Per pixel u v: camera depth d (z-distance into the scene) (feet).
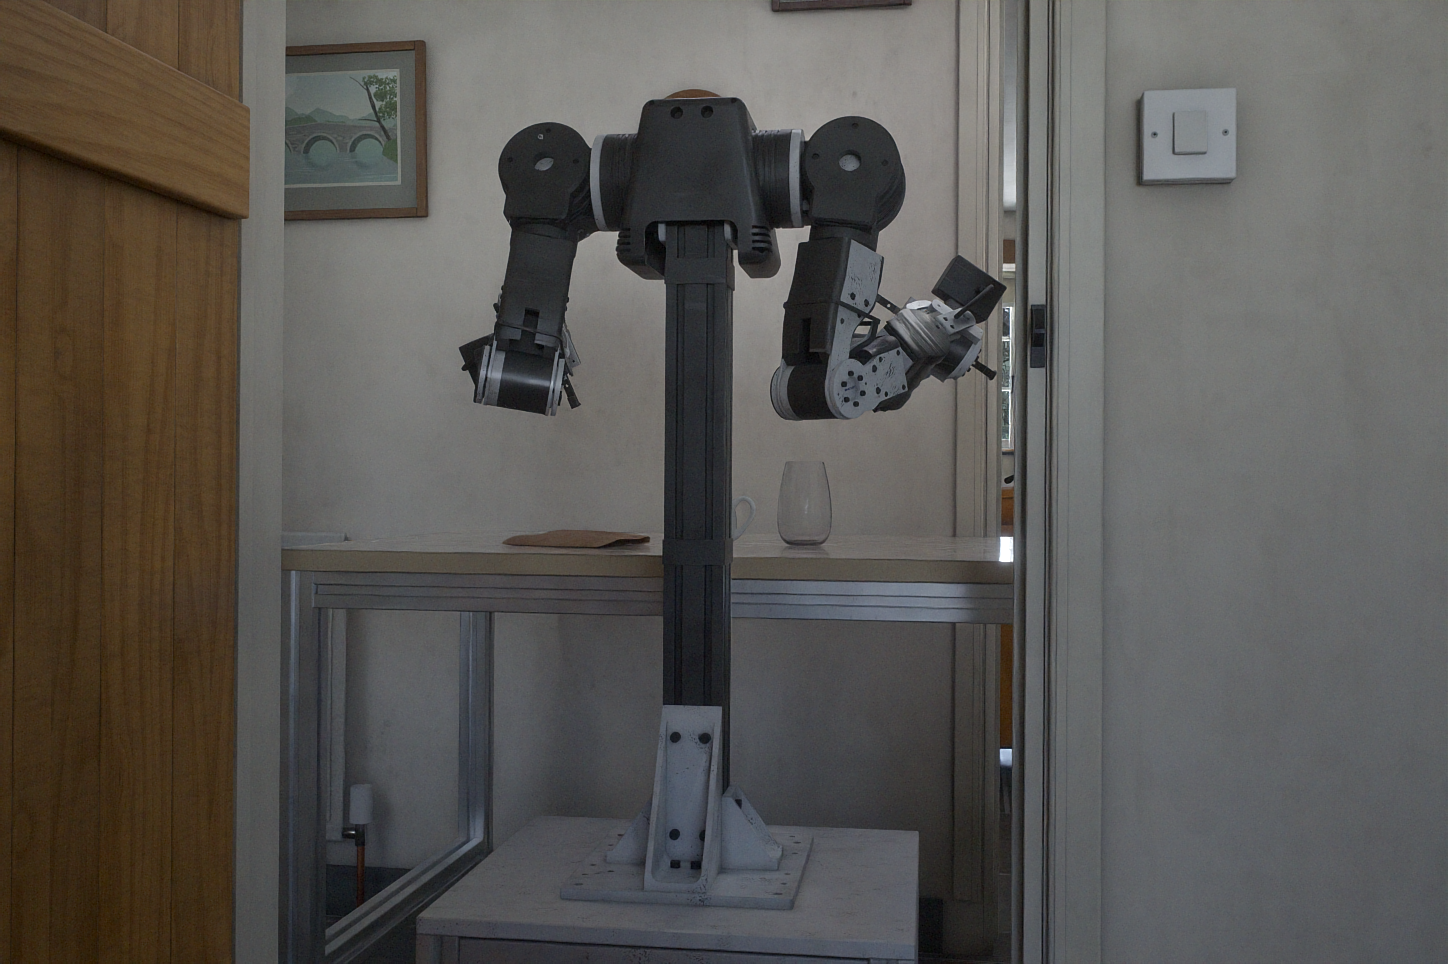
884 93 8.897
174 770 4.764
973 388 8.758
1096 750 4.645
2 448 3.911
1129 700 4.666
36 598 4.057
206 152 4.797
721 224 4.756
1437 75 4.514
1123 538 4.672
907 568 5.817
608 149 4.771
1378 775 4.535
